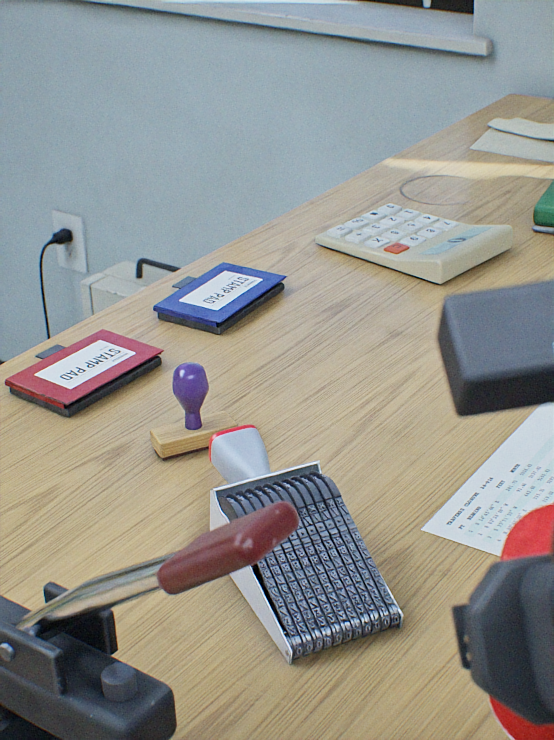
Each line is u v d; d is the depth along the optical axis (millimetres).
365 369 1125
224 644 807
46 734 736
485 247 1309
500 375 367
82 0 2312
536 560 433
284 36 2085
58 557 893
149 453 1011
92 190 2502
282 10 2071
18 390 1093
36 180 2586
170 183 2371
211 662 793
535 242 1367
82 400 1072
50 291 2705
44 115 2494
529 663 427
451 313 376
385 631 814
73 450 1019
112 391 1097
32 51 2441
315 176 2166
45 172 2560
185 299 1227
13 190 2641
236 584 856
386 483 964
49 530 922
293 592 804
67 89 2428
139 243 2485
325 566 819
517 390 376
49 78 2444
